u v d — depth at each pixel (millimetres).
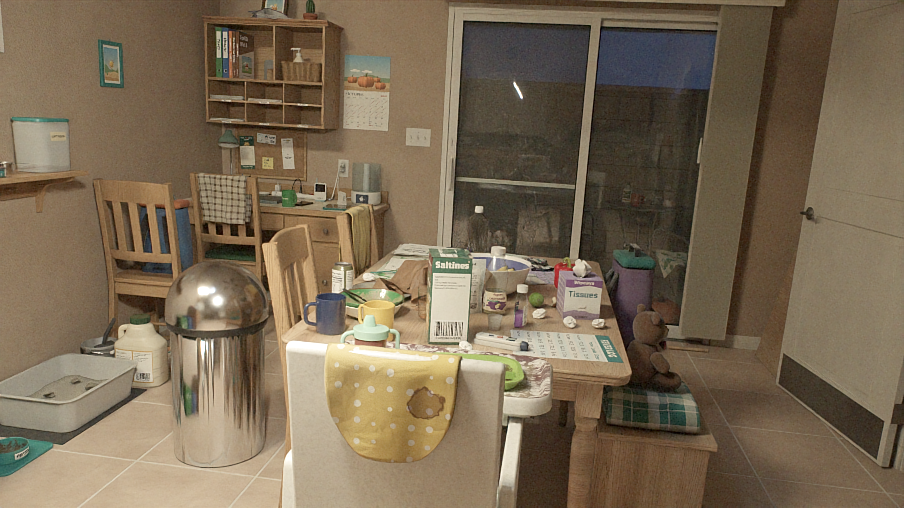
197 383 2444
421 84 4251
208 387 2447
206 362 2426
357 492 1111
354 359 1023
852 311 3035
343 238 2504
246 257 3930
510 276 2168
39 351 3028
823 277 3270
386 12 4196
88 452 2579
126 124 3504
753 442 2978
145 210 3418
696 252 4108
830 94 3281
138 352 3151
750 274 4180
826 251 3256
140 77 3587
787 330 3567
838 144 3201
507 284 2182
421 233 4444
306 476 1116
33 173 2712
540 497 2444
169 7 3795
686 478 1961
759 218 4106
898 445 2795
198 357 2422
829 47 3863
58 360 3099
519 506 2380
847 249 3093
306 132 4409
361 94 4316
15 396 2667
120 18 3385
